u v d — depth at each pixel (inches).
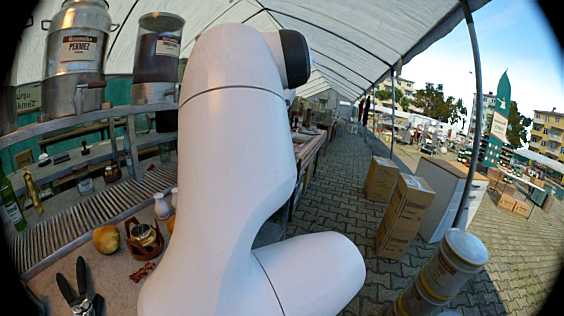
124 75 85.35
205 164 4.20
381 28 53.67
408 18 36.75
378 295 34.74
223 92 4.48
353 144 223.15
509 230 46.09
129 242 9.65
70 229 8.73
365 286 38.13
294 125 99.37
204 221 3.91
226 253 3.69
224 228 3.88
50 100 6.48
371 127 544.29
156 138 36.77
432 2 23.43
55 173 12.14
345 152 177.29
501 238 42.88
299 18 93.37
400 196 45.06
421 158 64.75
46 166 12.11
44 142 27.77
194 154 4.31
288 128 5.91
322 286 4.94
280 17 108.19
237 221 4.00
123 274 8.43
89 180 15.43
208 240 3.75
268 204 4.52
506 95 71.00
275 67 6.08
